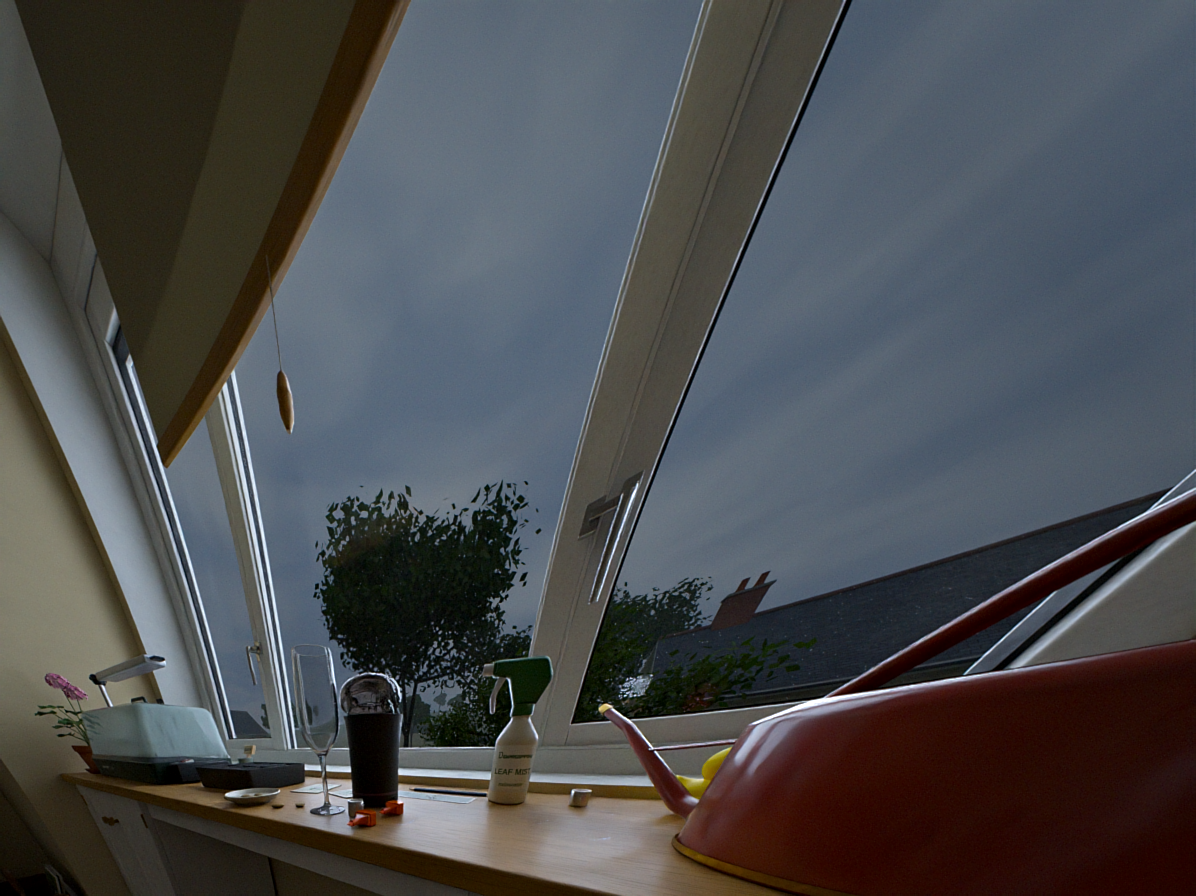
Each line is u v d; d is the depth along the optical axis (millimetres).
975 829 151
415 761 820
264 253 480
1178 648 137
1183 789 134
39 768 1041
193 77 485
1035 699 142
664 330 440
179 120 507
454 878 254
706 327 432
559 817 364
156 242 572
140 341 648
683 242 422
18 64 785
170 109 510
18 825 1530
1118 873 142
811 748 179
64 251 919
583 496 494
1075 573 166
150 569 1140
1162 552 373
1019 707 143
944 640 183
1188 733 132
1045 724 141
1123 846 140
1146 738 134
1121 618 384
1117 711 136
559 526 523
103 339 963
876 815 164
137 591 1119
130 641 1163
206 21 465
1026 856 148
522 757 405
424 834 315
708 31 406
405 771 753
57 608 1020
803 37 395
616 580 520
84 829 1157
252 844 531
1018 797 146
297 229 453
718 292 426
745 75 399
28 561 972
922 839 158
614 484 487
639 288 439
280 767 653
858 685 202
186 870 915
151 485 1056
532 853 256
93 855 1194
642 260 436
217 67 469
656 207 428
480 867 237
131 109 539
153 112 523
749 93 404
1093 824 141
